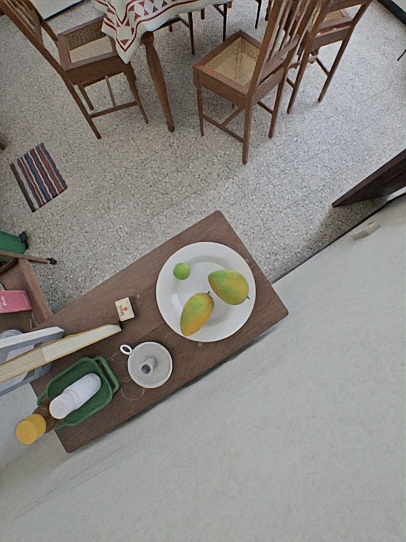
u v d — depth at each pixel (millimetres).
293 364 270
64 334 417
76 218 1205
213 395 322
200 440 231
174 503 164
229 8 1434
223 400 290
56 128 1294
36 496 312
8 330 849
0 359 281
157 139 1270
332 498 106
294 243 1175
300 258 1164
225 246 418
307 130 1274
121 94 1324
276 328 439
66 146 1273
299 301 516
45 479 363
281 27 565
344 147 1258
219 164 1242
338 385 186
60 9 1402
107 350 413
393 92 1323
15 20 607
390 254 408
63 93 1334
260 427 197
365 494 98
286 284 837
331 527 94
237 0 1452
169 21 1198
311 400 190
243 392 279
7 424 754
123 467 263
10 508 317
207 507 145
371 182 888
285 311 421
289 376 250
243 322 398
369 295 310
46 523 225
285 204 1206
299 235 1181
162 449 256
